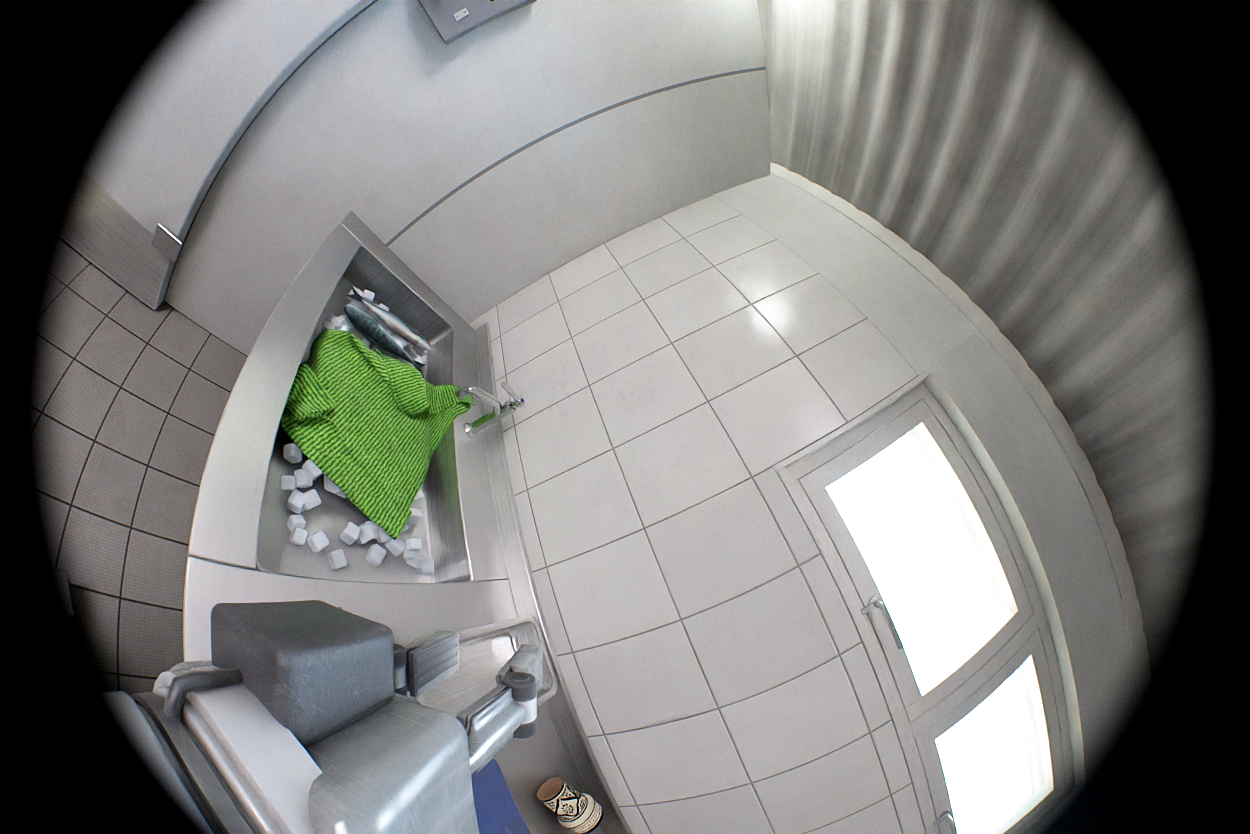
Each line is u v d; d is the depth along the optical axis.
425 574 0.505
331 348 0.465
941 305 0.566
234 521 0.173
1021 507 0.325
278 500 0.302
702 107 0.716
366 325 0.569
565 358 0.872
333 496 0.412
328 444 0.400
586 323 0.907
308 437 0.364
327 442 0.400
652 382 0.746
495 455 0.780
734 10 0.426
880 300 0.637
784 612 0.454
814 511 0.549
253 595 0.158
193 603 0.087
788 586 0.472
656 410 0.710
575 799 0.286
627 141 0.771
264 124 0.262
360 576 0.390
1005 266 0.385
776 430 0.602
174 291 0.335
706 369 0.714
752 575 0.503
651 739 0.408
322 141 0.405
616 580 0.575
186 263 0.325
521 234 0.928
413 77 0.403
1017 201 0.276
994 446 0.402
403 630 0.327
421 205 0.706
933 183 0.478
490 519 0.678
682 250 0.923
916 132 0.422
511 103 0.571
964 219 0.444
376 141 0.493
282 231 0.512
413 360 0.737
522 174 0.760
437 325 0.881
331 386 0.440
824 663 0.386
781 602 0.464
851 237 0.748
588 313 0.924
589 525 0.643
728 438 0.629
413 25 0.288
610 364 0.810
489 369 0.936
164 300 0.315
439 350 0.886
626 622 0.533
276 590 0.189
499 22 0.367
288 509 0.314
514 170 0.741
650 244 0.986
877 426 0.566
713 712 0.406
